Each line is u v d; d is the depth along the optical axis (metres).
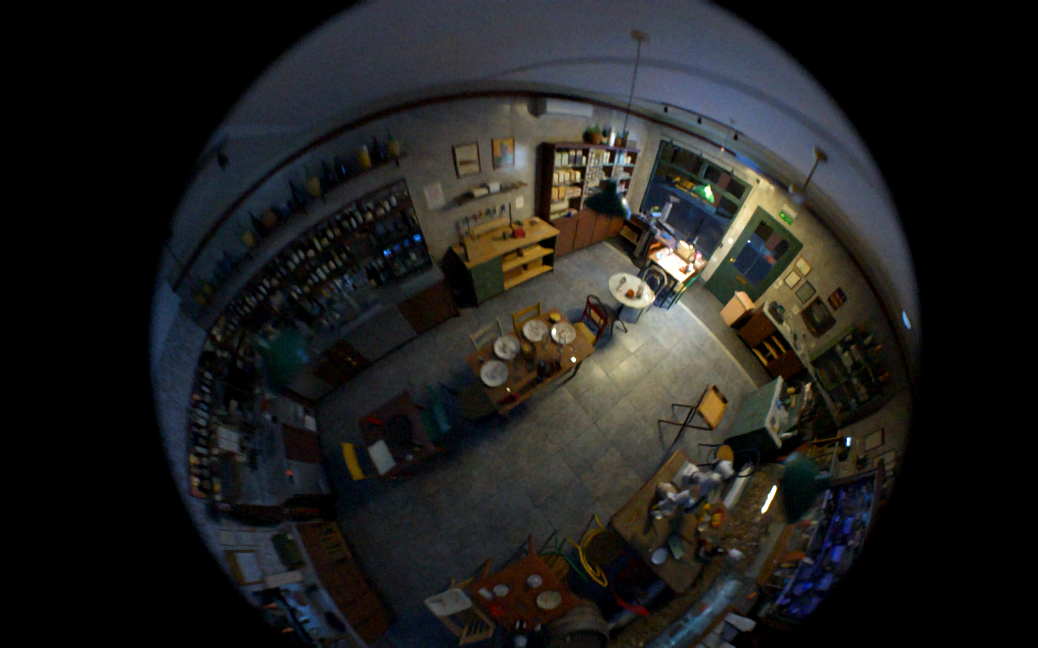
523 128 2.040
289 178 0.835
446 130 1.606
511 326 3.313
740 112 0.588
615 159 2.963
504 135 2.017
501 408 1.927
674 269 3.126
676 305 3.720
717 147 2.050
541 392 2.797
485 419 2.441
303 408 2.073
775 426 1.603
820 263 1.452
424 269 2.673
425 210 2.292
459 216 2.673
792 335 2.390
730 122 1.006
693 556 1.113
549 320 2.450
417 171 1.827
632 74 0.858
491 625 0.819
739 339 3.384
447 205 2.430
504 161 2.340
